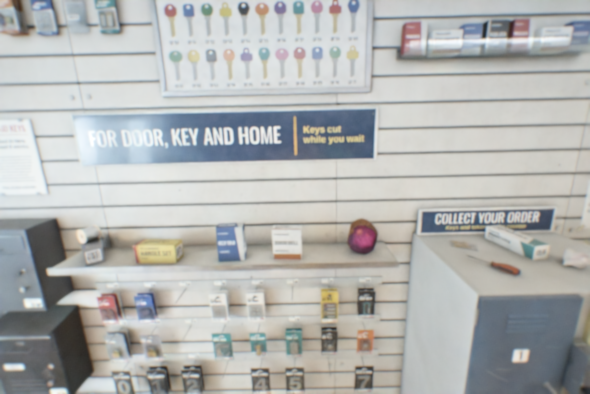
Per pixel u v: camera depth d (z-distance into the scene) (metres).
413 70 1.012
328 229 1.157
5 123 1.045
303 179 1.117
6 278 1.051
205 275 1.205
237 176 1.103
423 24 0.928
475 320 0.737
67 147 1.074
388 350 1.300
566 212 1.144
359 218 1.146
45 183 1.101
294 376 1.204
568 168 1.099
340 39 0.980
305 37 0.978
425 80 1.020
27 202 1.125
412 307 1.179
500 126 1.070
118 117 1.040
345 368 1.324
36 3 0.943
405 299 1.236
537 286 0.763
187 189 1.114
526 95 1.034
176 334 1.276
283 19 0.964
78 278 1.207
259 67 1.001
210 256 1.066
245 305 1.242
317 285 1.214
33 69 1.007
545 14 0.980
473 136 1.069
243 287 1.215
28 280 1.053
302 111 1.037
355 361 1.314
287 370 1.246
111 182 1.117
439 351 0.949
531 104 1.041
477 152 1.087
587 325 0.749
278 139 1.061
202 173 1.099
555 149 1.092
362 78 1.010
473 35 0.937
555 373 0.771
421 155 1.085
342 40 0.981
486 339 0.744
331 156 1.077
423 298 1.068
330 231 1.159
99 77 1.014
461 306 0.809
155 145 1.065
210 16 0.961
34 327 1.119
